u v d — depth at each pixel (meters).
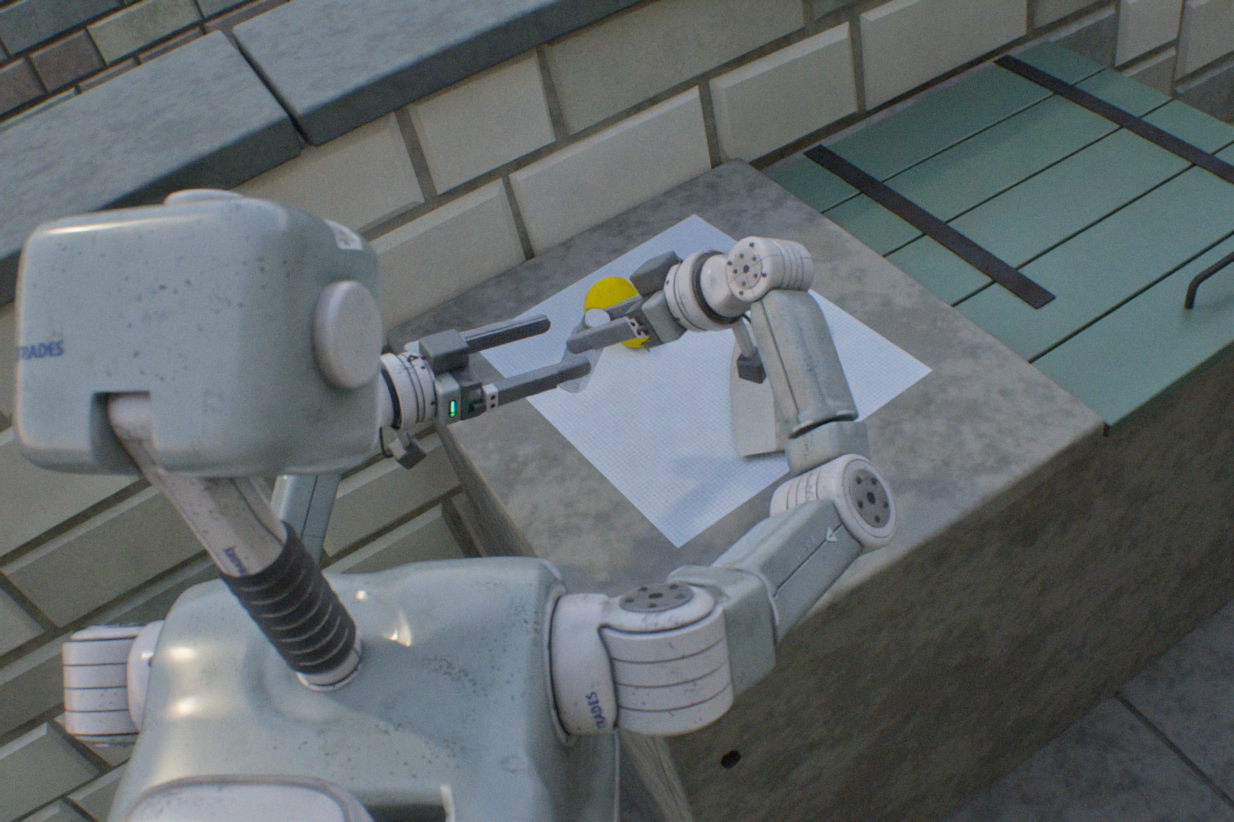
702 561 1.060
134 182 1.130
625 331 0.962
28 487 1.281
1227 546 1.592
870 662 1.163
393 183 1.302
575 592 1.065
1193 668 1.712
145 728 0.606
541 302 1.386
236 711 0.597
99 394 0.452
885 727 1.291
